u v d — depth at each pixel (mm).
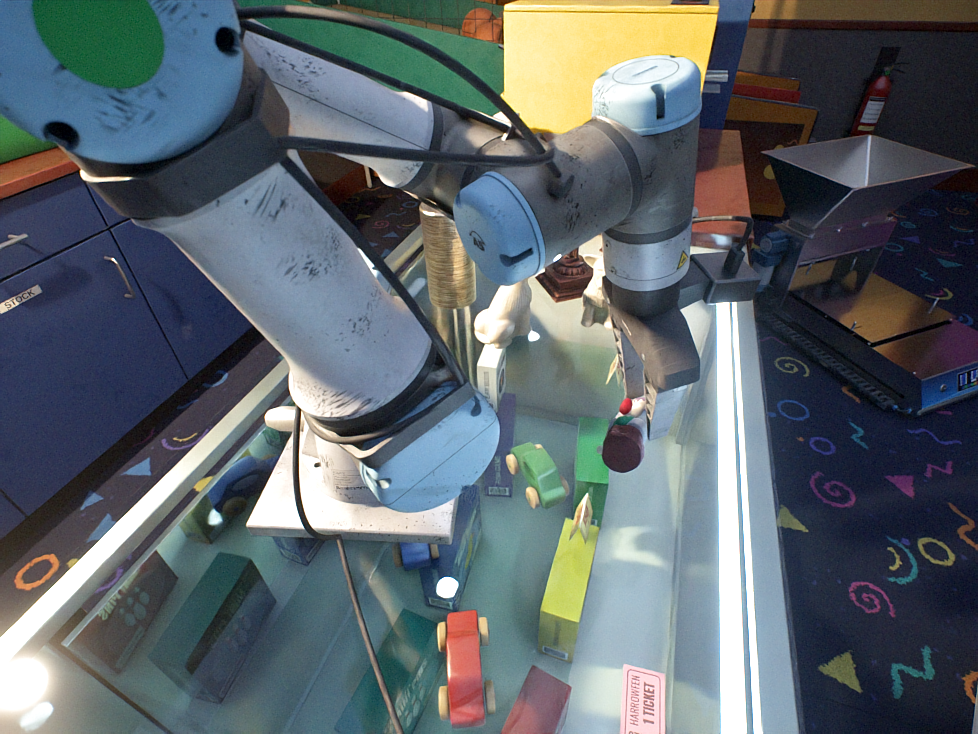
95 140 153
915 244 2842
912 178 1808
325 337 251
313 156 3113
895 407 1810
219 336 2007
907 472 1648
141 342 1696
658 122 292
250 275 218
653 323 397
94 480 1687
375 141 316
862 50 3134
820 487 1610
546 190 278
